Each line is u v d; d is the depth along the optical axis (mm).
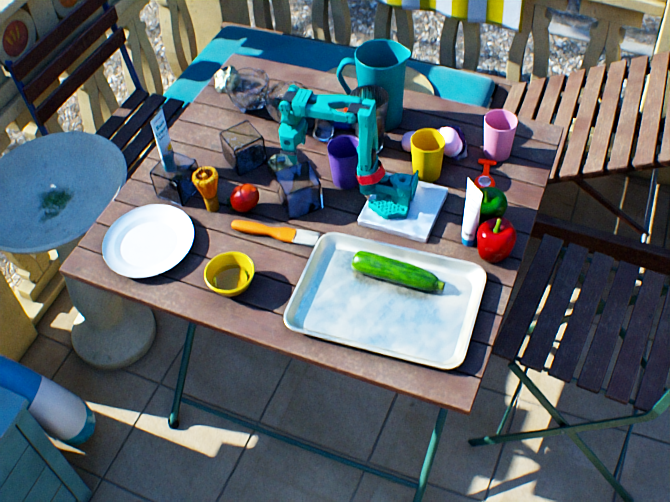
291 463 2068
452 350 1420
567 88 2390
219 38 2787
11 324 2236
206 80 2623
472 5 2497
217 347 2328
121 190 1743
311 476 2040
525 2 2471
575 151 2130
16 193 1944
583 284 1836
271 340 1456
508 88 2599
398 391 1384
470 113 1859
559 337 2291
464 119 1845
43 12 2092
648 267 2142
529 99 2463
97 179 1956
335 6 2802
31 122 2230
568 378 1668
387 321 1470
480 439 2031
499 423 2115
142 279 1567
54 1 2121
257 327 1477
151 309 2433
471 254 1570
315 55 2682
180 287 1549
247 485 2029
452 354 1414
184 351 2114
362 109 1471
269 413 2173
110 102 2550
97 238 1648
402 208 1618
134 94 2413
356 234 1620
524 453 2050
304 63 2652
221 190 1725
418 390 1370
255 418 2164
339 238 1594
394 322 1468
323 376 2246
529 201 1659
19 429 1645
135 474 2059
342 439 2109
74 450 2111
